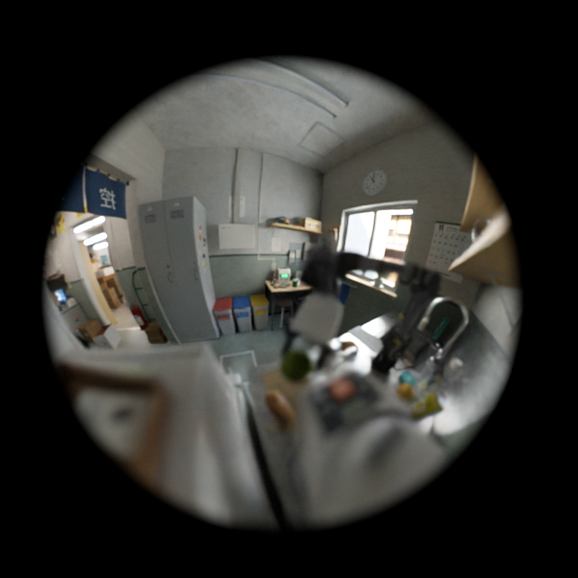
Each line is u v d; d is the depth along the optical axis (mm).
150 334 986
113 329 757
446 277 381
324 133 529
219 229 1131
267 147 802
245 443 148
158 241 684
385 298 899
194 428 57
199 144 559
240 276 1593
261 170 1016
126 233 661
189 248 846
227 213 1158
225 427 110
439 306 441
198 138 473
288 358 198
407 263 189
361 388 120
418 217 475
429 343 406
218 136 529
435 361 274
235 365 1106
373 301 1031
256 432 269
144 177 385
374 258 212
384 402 93
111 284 1382
